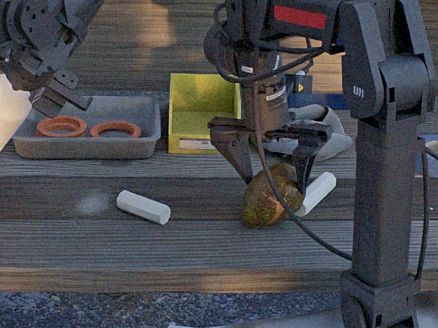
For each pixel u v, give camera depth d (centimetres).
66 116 156.2
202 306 254.9
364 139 104.3
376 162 103.3
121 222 131.8
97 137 145.3
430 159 146.2
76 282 122.4
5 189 138.3
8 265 121.2
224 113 163.6
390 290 108.4
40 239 127.0
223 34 121.4
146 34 166.3
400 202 105.8
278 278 124.1
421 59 103.6
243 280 123.9
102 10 163.8
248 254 126.1
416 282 110.2
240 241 128.8
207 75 160.8
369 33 98.7
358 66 100.0
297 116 154.9
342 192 141.9
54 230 129.1
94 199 137.0
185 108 163.3
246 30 119.2
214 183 142.7
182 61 168.9
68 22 103.5
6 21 96.1
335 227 133.0
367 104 100.0
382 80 99.3
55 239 127.2
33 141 144.1
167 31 166.3
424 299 131.7
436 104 305.4
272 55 120.4
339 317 127.5
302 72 134.7
